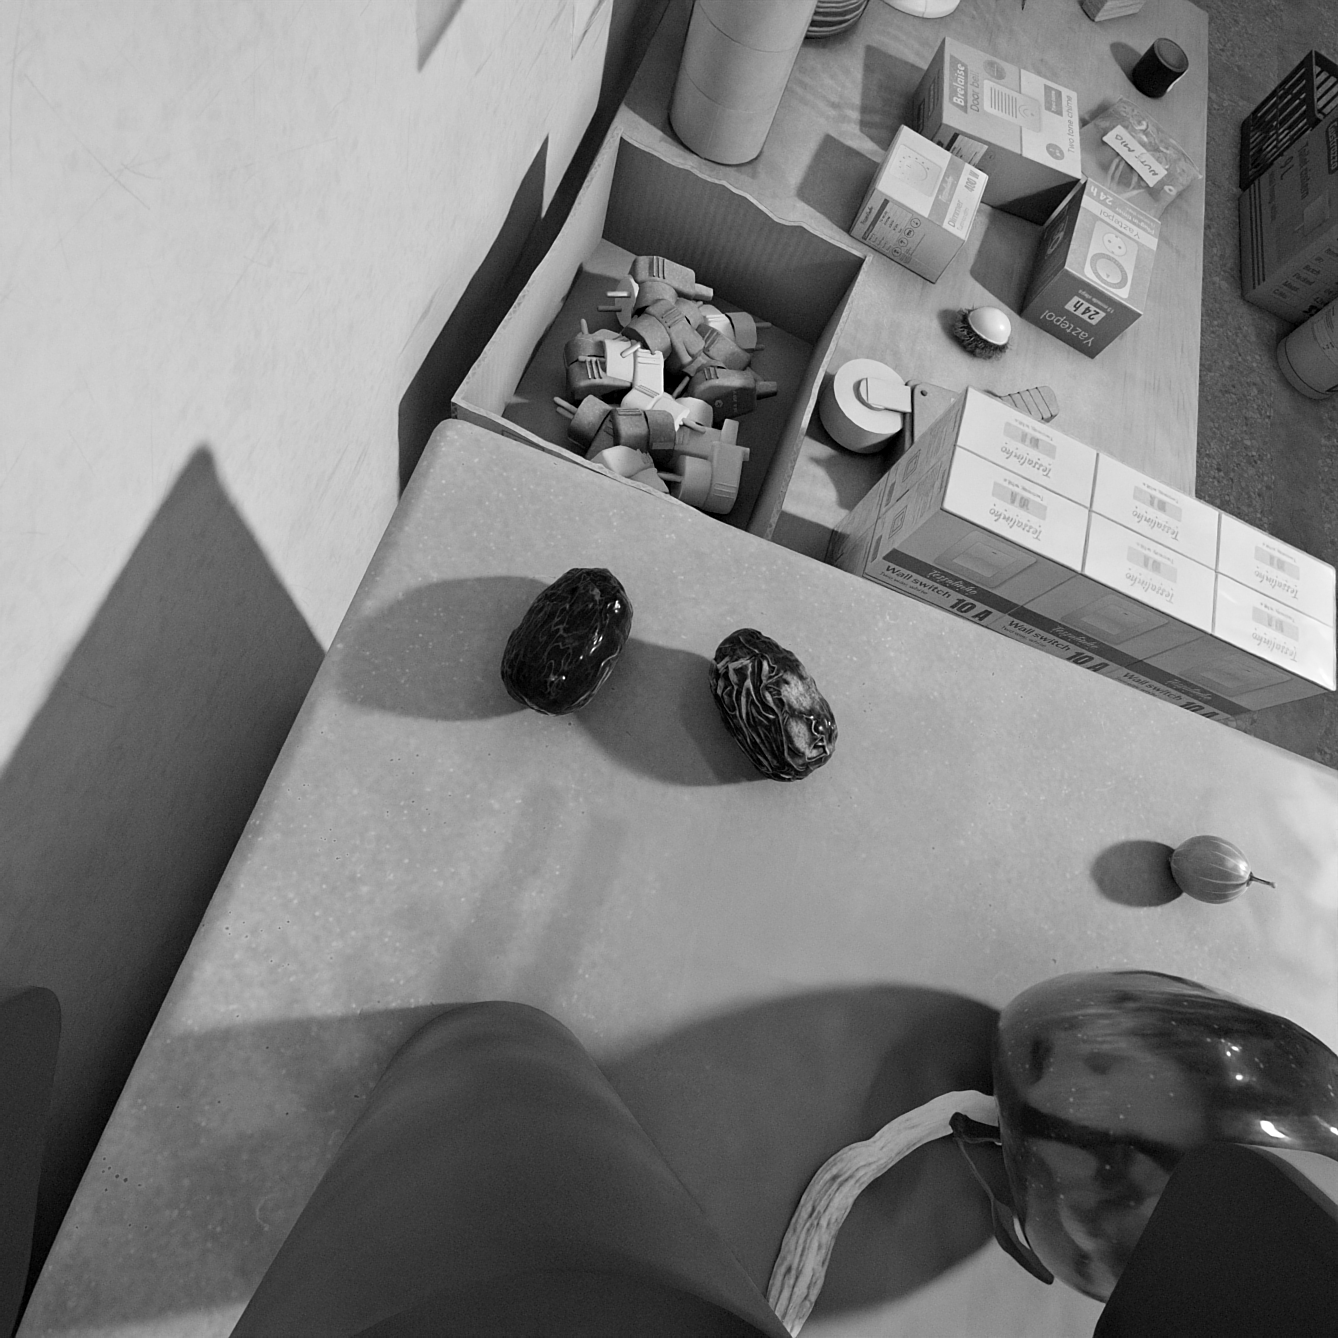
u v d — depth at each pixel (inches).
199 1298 6.24
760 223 21.35
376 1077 7.02
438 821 7.79
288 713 17.14
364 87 10.83
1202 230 32.58
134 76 6.82
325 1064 6.94
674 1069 7.72
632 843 8.25
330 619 17.77
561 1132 3.13
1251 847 10.46
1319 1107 6.00
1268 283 81.22
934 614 10.16
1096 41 34.57
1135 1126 6.06
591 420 20.01
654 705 8.75
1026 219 29.61
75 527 8.20
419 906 7.52
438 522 8.67
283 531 13.51
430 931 7.49
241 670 13.81
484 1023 5.94
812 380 20.77
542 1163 2.71
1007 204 29.10
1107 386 28.15
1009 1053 7.03
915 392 23.25
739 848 8.55
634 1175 2.86
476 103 15.23
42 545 7.80
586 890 7.99
